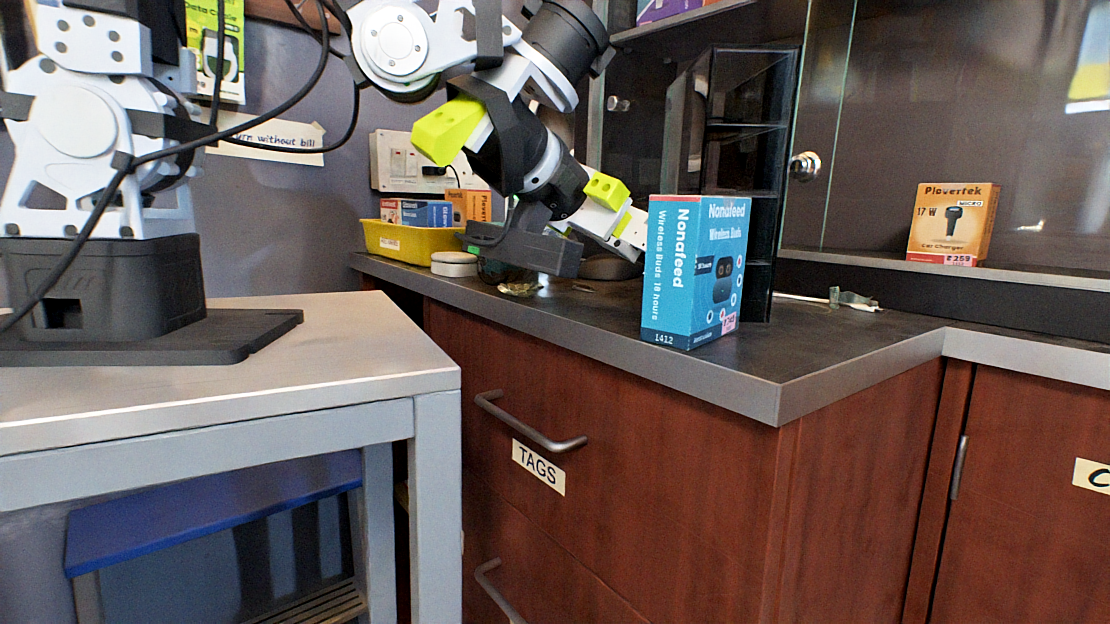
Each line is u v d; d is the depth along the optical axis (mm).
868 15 709
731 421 354
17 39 639
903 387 440
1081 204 584
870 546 458
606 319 464
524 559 583
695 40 829
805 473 354
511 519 596
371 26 354
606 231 450
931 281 517
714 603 382
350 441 337
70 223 347
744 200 409
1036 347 429
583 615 508
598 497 472
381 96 896
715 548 376
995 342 448
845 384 363
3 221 340
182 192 418
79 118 334
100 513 741
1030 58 604
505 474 597
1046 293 455
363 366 355
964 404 482
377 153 864
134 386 310
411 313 973
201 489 803
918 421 479
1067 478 435
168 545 717
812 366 348
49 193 676
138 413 283
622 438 439
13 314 309
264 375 333
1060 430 435
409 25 358
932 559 515
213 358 348
